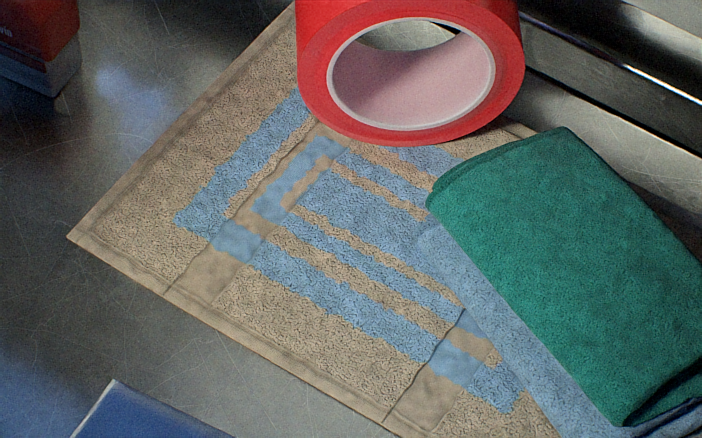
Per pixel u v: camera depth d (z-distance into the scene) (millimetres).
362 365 847
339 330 858
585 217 860
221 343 855
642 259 848
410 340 855
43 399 835
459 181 876
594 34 961
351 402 835
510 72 882
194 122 932
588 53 974
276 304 866
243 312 863
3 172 914
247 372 846
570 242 851
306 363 847
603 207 866
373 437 826
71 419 829
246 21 978
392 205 903
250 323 860
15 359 848
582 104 947
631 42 948
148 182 909
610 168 886
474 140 928
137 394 835
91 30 972
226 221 895
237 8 984
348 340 855
